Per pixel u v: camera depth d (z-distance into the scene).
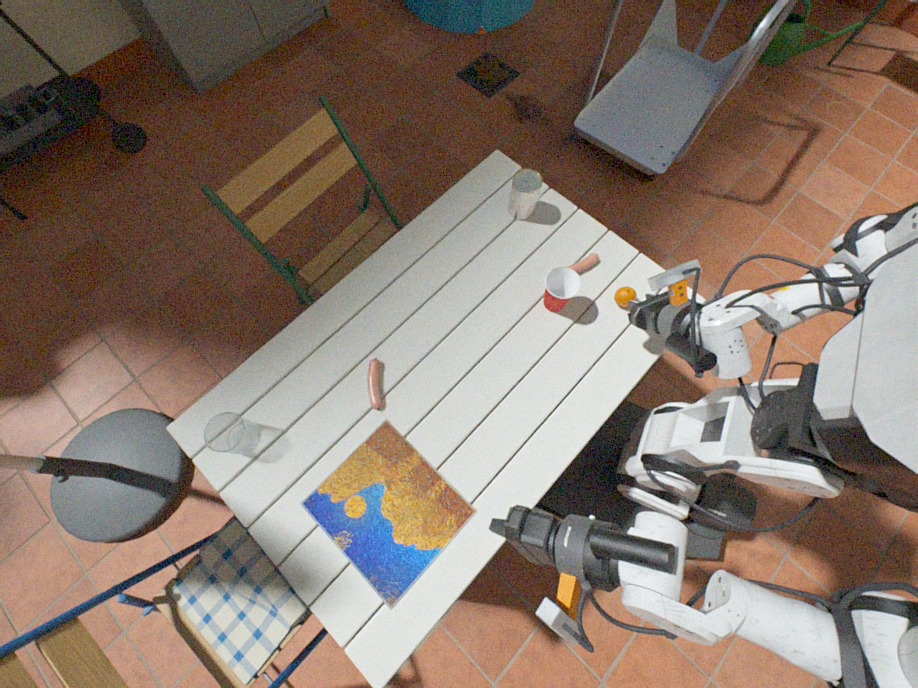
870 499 1.574
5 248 1.957
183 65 2.108
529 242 1.118
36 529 1.540
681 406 1.019
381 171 2.111
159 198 2.055
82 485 1.521
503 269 1.090
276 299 1.864
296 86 2.318
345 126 2.217
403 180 2.092
